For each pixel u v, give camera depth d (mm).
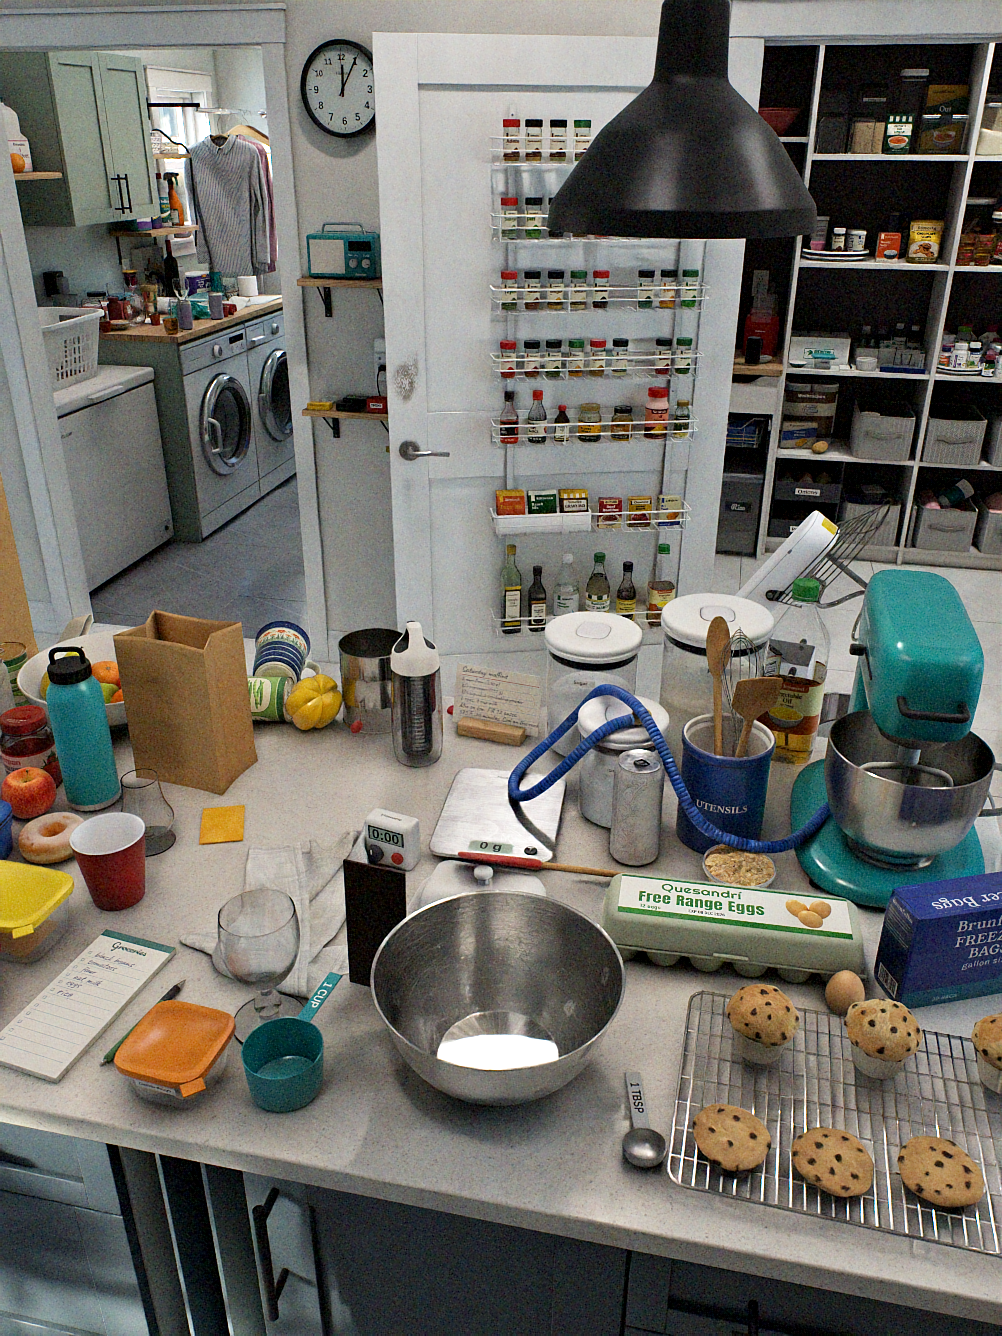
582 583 3498
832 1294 993
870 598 1417
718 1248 944
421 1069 1021
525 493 3337
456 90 2823
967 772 1397
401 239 2957
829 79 4540
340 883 1397
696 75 948
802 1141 1010
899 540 4998
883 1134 1051
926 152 4476
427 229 2963
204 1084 1086
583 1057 1018
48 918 1336
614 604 3547
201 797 1582
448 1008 1179
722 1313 1037
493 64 2800
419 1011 1153
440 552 3385
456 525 3353
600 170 957
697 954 1232
